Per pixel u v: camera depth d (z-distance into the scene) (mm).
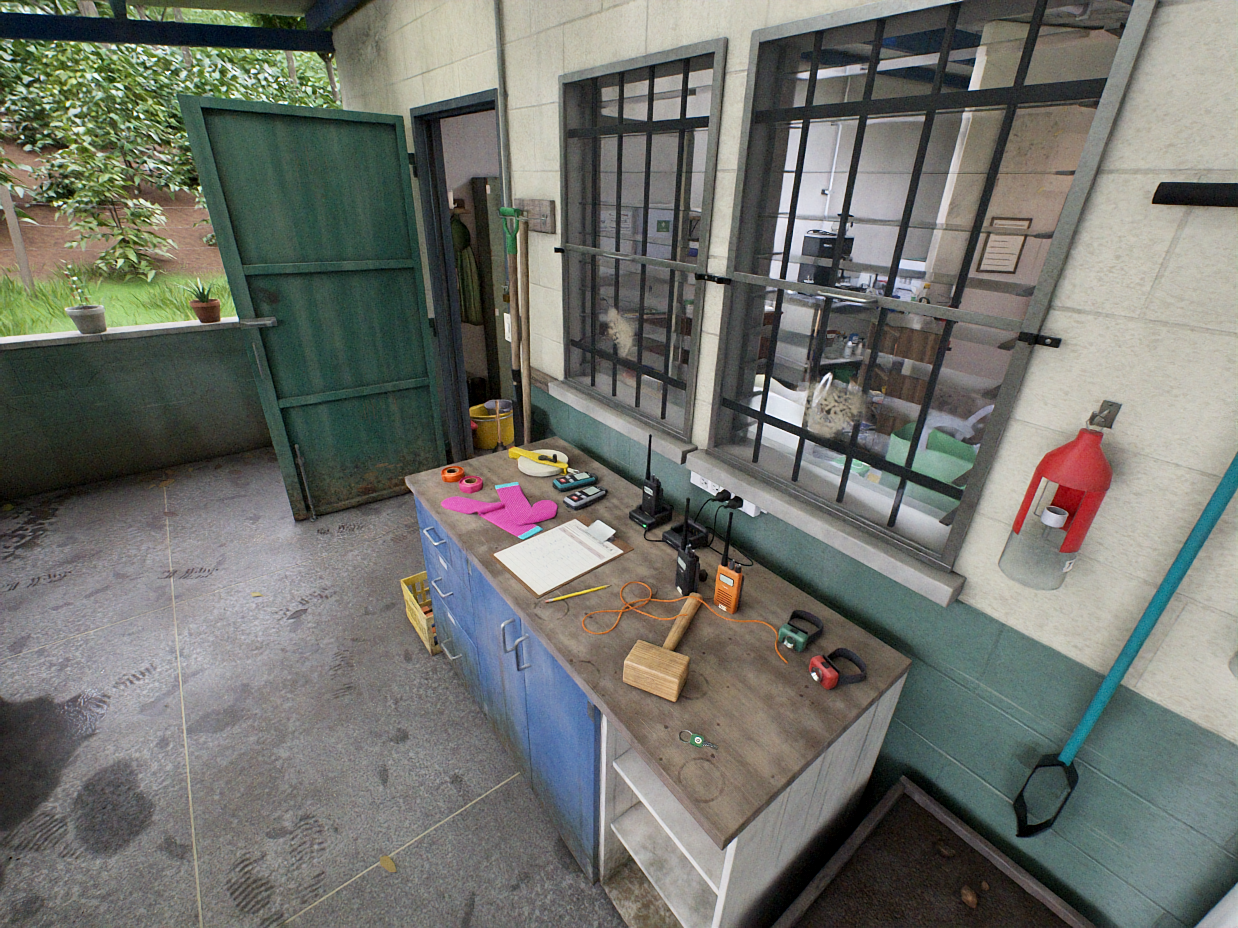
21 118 10294
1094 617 966
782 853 1092
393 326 3012
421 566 2773
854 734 1100
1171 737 921
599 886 1523
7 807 1649
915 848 1173
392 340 3037
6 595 2473
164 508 3168
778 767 945
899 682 1178
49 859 1529
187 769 1781
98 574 2627
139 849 1562
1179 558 819
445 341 3205
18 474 3175
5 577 2582
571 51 1663
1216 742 875
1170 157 754
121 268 8563
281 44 3200
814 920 1050
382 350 3026
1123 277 824
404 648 2280
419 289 2992
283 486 3443
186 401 3550
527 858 1581
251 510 3182
